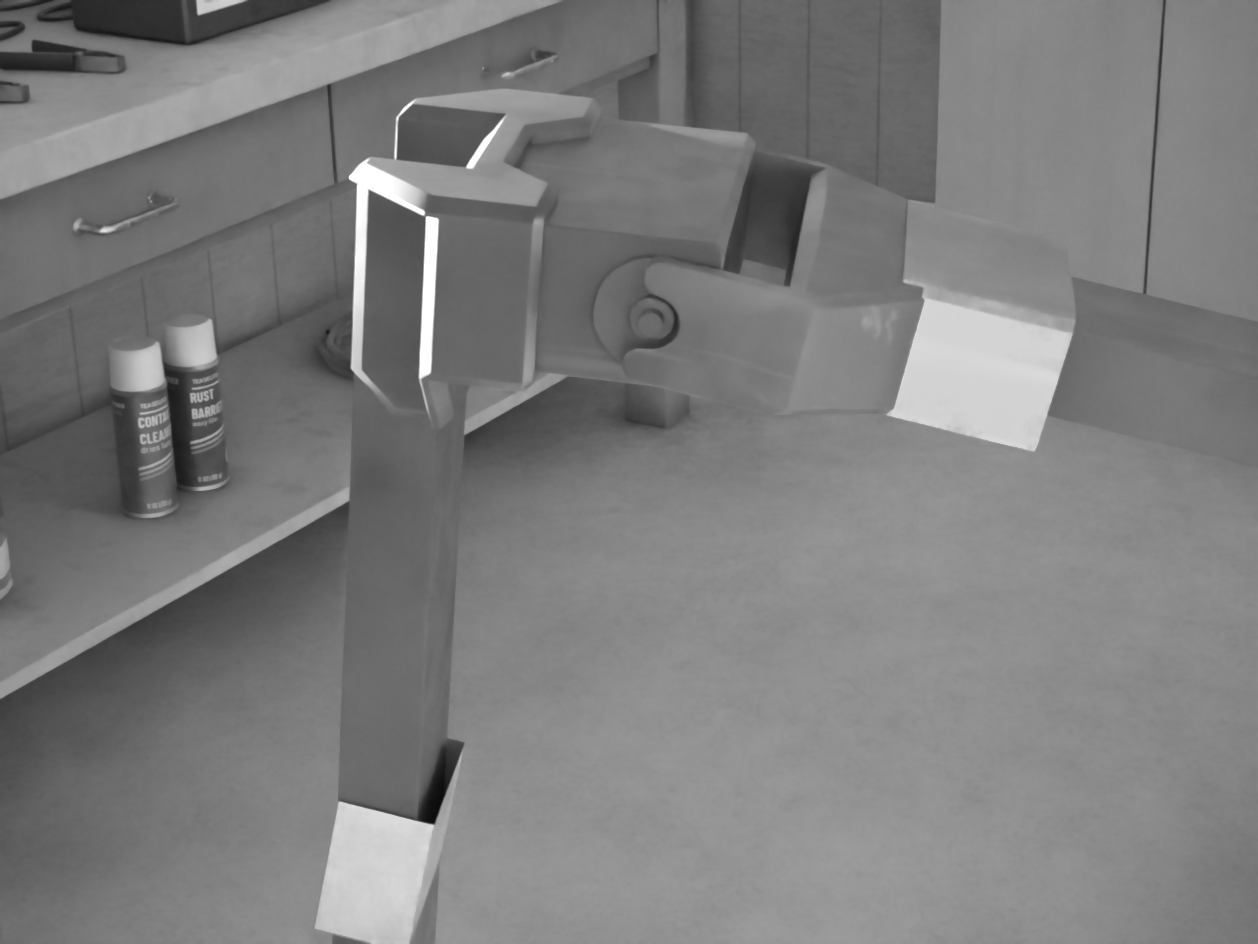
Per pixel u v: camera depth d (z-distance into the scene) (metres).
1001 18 3.676
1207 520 3.266
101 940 2.432
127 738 2.804
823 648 2.958
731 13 4.385
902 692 2.851
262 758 2.752
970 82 3.737
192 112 2.573
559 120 0.591
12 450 3.125
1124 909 2.431
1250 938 2.382
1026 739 2.743
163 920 2.460
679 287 0.525
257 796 2.676
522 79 3.133
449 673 0.647
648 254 0.530
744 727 2.785
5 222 2.428
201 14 2.752
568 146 0.586
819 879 2.493
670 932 2.413
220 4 2.774
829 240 0.554
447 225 0.529
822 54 4.316
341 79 2.771
